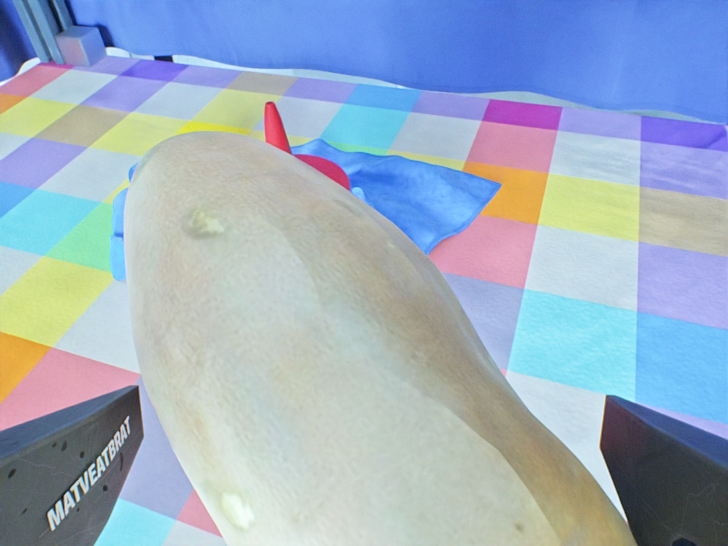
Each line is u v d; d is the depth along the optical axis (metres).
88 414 0.082
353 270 0.084
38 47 0.716
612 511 0.083
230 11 0.641
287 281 0.081
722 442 0.074
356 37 0.620
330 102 0.611
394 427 0.076
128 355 0.378
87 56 0.703
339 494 0.074
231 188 0.092
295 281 0.081
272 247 0.084
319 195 0.095
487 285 0.405
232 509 0.081
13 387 0.364
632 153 0.511
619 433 0.090
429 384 0.078
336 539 0.072
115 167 0.543
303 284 0.081
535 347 0.363
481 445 0.076
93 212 0.494
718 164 0.492
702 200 0.459
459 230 0.444
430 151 0.532
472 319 0.383
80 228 0.479
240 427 0.078
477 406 0.079
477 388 0.082
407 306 0.085
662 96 0.552
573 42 0.546
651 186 0.475
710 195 0.463
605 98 0.561
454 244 0.438
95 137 0.586
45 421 0.079
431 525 0.072
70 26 0.718
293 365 0.079
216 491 0.083
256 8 0.631
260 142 0.113
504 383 0.097
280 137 0.184
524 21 0.555
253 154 0.104
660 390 0.336
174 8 0.679
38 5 0.671
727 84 0.516
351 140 0.554
